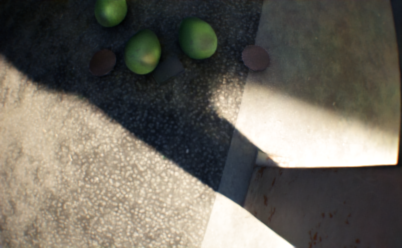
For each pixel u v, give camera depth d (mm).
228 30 464
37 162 408
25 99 426
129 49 377
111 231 396
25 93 428
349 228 123
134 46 374
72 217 395
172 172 417
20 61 440
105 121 426
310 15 481
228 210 410
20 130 416
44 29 453
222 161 423
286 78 452
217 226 405
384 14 504
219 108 438
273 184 291
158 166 418
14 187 397
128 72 442
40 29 453
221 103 439
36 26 454
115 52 448
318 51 467
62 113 425
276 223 241
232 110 438
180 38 403
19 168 404
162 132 427
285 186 252
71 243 387
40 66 439
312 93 450
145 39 380
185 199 411
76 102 430
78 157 414
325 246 141
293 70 456
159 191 411
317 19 481
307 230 174
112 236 394
